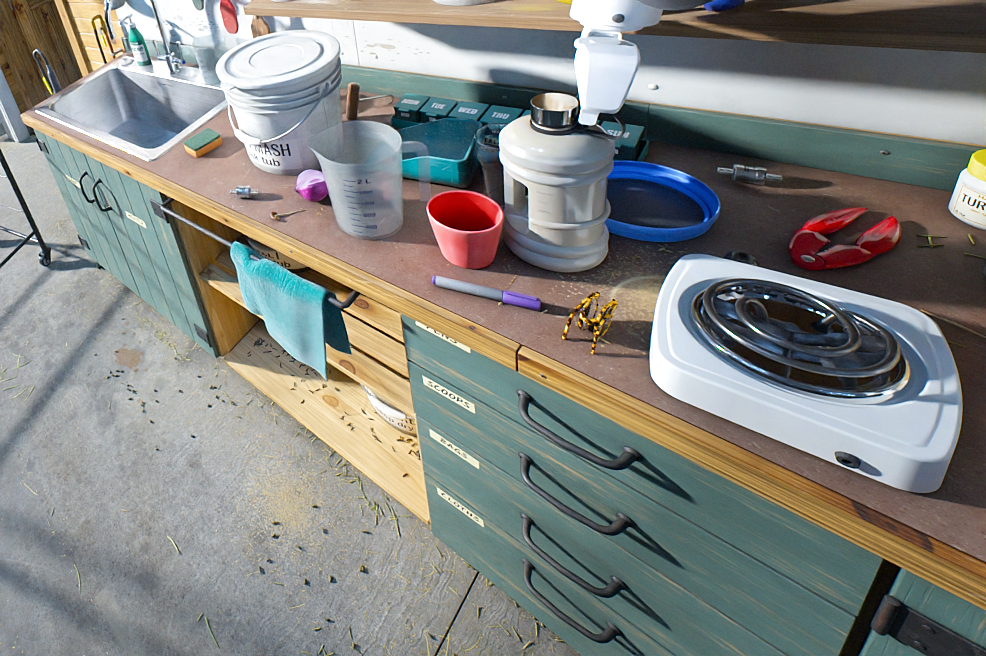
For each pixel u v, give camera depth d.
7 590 1.475
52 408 1.934
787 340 0.616
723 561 0.675
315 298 1.015
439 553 1.249
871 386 0.559
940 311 0.635
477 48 1.186
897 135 0.769
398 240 0.986
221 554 1.386
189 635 1.268
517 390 0.808
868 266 0.700
